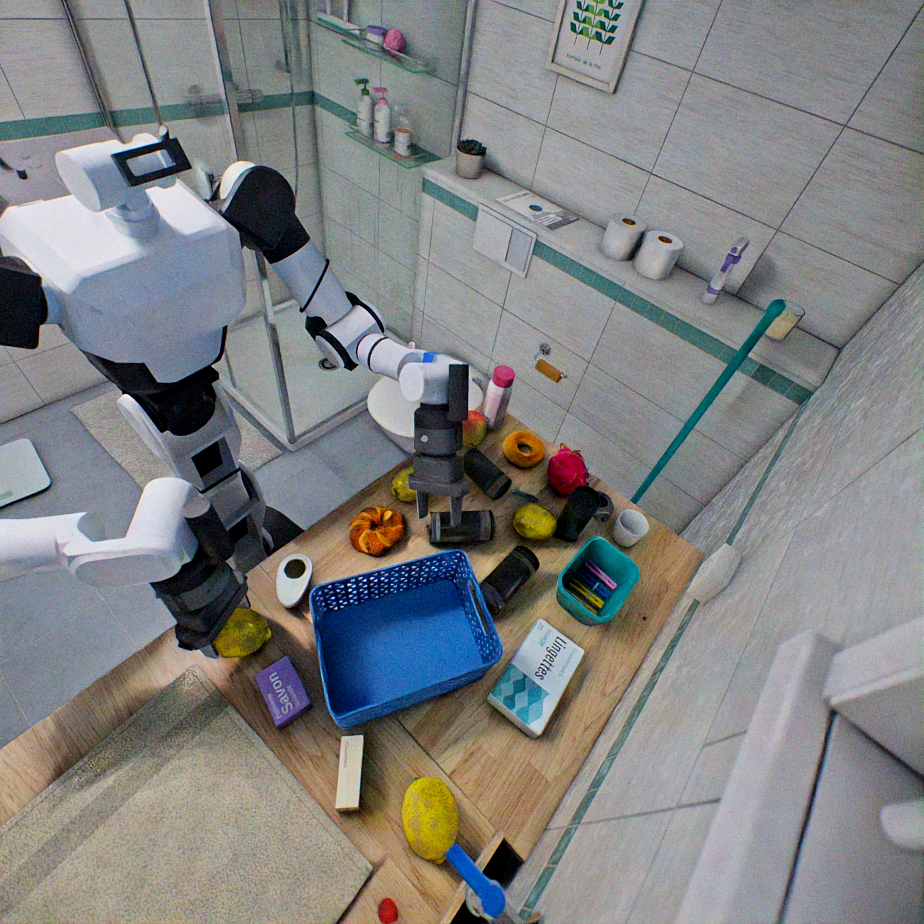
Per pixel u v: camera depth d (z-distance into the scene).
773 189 1.281
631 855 0.419
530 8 1.442
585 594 0.948
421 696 0.759
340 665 0.803
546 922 0.481
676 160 1.394
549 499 1.106
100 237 0.641
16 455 1.907
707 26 1.203
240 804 0.666
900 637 0.293
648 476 1.663
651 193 1.482
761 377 1.351
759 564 0.666
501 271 1.759
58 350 2.024
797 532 0.615
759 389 1.371
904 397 0.604
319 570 0.909
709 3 1.179
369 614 0.865
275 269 0.885
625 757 0.611
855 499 0.519
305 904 0.613
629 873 0.400
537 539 0.997
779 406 1.358
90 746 0.688
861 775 0.294
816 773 0.292
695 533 1.445
